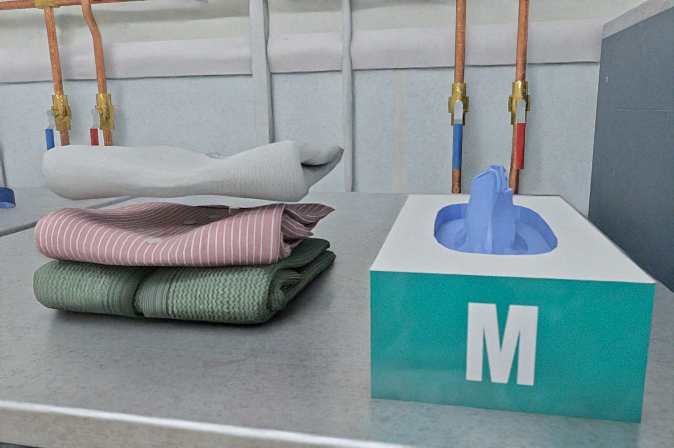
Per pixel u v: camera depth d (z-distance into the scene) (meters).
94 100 1.005
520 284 0.235
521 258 0.263
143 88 0.979
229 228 0.336
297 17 0.894
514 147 0.826
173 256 0.336
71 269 0.366
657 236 0.540
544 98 0.840
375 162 0.917
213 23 0.927
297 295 0.408
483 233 0.317
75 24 0.981
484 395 0.249
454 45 0.835
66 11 0.980
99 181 0.334
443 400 0.254
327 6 0.881
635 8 0.633
